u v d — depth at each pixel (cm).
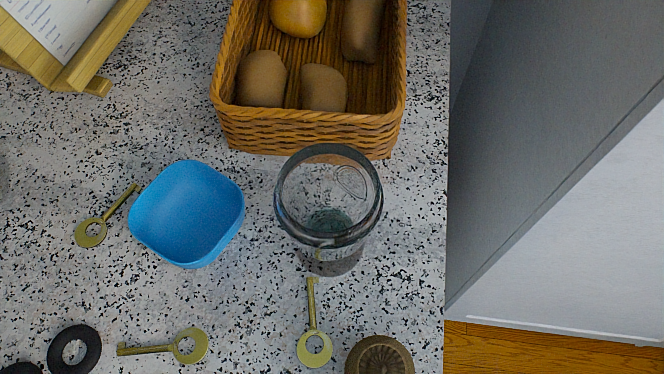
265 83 50.8
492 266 80.8
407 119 54.5
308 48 58.9
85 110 55.5
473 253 93.8
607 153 46.6
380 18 56.5
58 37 54.7
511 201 74.2
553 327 115.3
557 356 128.2
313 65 52.5
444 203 49.4
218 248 43.3
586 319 106.0
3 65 58.0
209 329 43.6
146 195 45.8
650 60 40.7
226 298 44.9
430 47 59.7
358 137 47.4
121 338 43.2
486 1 102.4
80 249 47.3
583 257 73.4
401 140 53.1
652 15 41.2
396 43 53.2
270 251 47.1
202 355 42.0
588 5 54.4
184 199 49.1
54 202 49.8
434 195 49.9
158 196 47.4
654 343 115.3
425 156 52.1
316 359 41.8
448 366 127.3
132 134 53.8
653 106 39.7
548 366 127.0
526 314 109.1
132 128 54.2
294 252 47.0
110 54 59.6
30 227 48.5
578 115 53.8
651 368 126.4
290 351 42.6
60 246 47.5
